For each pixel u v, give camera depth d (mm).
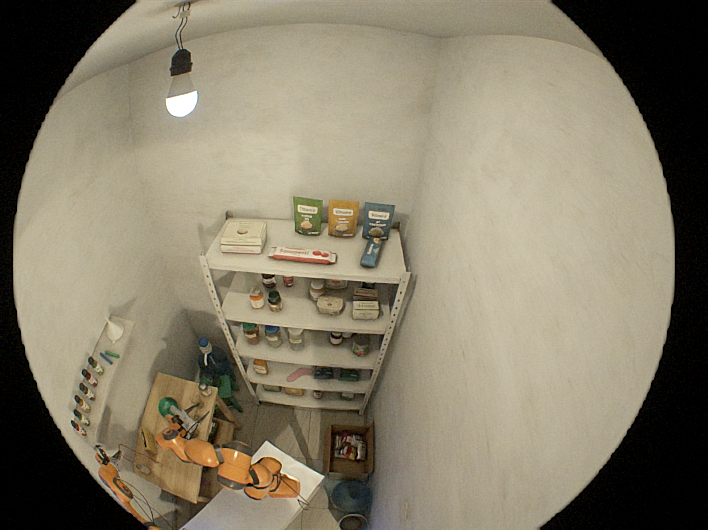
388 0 403
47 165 529
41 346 520
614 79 138
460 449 589
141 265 1463
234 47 931
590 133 262
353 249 1342
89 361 813
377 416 1819
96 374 866
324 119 1173
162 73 958
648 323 150
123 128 1057
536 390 373
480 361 607
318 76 1044
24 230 427
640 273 181
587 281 296
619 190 220
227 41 905
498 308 563
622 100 147
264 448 1411
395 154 1267
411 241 1421
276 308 1466
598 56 144
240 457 808
